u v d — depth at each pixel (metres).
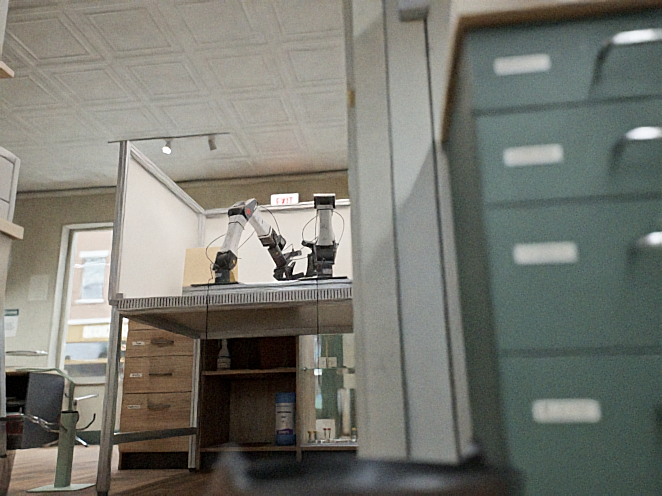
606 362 0.758
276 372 3.233
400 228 1.290
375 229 1.281
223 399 3.635
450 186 1.280
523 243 0.814
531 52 0.890
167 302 2.296
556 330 0.777
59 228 6.728
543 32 0.896
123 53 4.280
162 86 4.713
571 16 0.902
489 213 0.832
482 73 0.892
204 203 6.558
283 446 3.148
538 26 0.900
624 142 0.801
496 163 0.851
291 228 3.356
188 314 2.638
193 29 4.024
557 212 0.819
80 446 5.736
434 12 1.425
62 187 6.758
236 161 6.130
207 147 5.796
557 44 0.888
